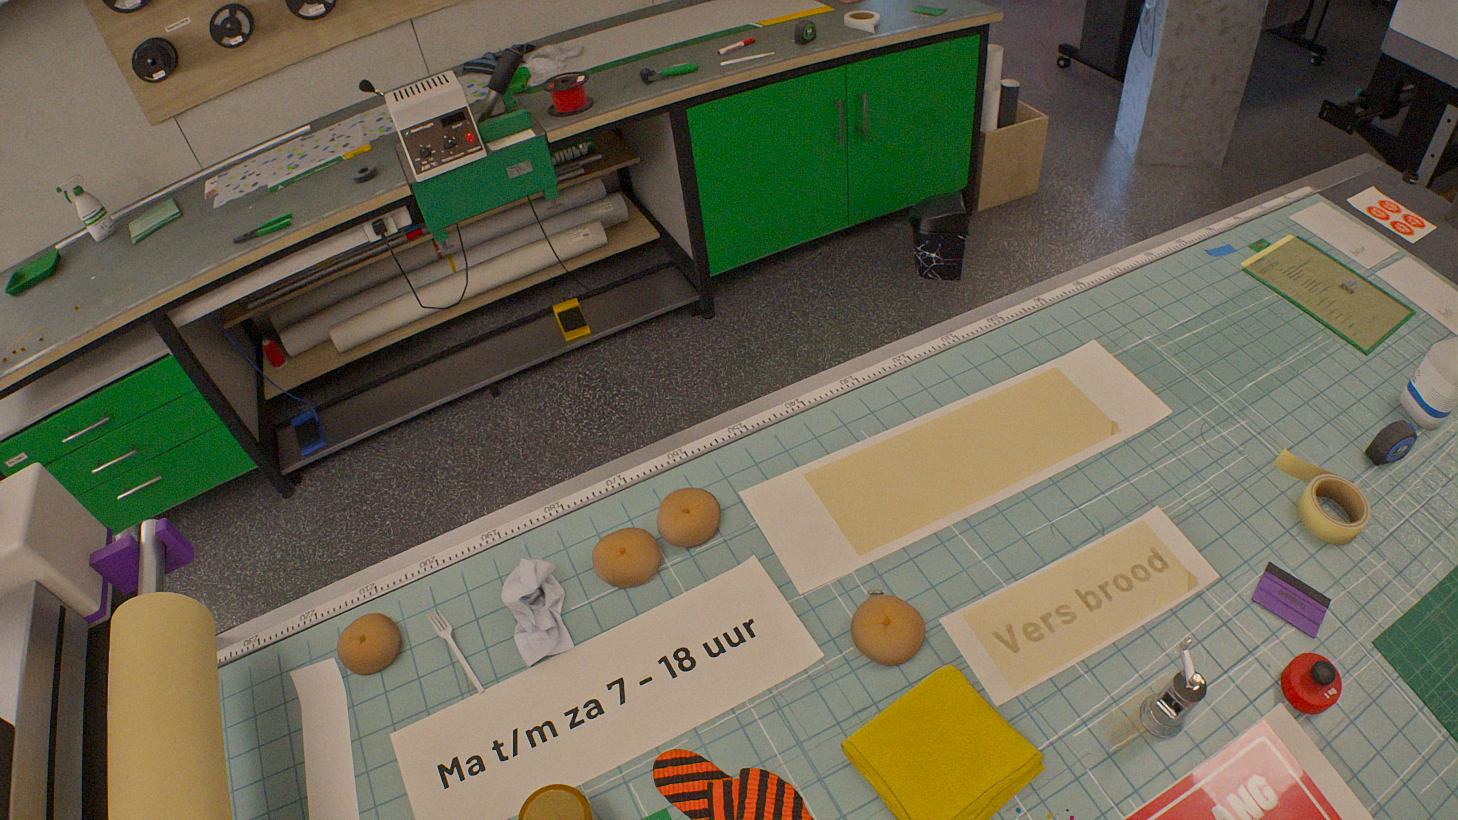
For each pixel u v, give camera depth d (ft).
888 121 8.142
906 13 7.658
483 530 3.725
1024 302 4.282
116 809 2.014
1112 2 10.731
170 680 2.354
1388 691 2.558
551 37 8.386
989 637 3.035
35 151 6.615
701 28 7.905
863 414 3.885
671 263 9.325
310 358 8.797
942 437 3.725
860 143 8.211
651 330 9.112
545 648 3.217
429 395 8.446
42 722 2.173
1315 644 2.754
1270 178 9.956
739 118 7.407
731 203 8.101
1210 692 2.725
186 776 2.150
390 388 8.626
